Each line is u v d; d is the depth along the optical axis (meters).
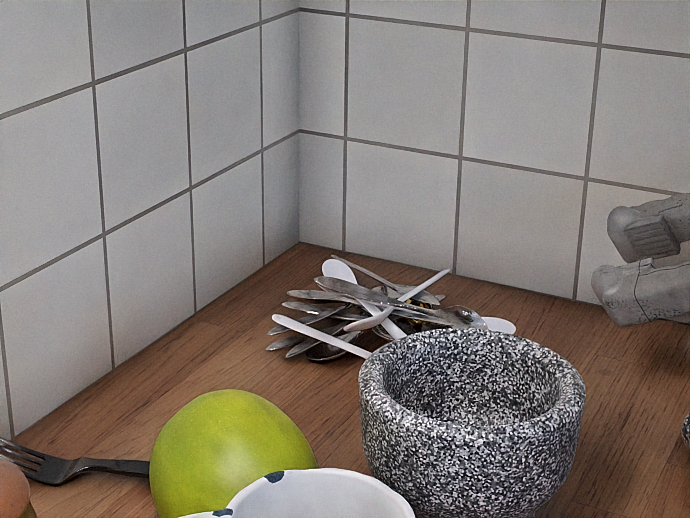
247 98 0.978
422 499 0.659
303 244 1.108
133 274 0.880
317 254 1.087
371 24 1.000
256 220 1.030
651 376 0.884
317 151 1.068
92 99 0.798
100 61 0.798
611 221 0.848
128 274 0.875
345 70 1.026
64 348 0.823
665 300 0.781
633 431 0.813
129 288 0.879
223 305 0.986
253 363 0.895
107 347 0.869
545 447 0.646
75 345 0.834
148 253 0.893
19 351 0.781
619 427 0.818
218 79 0.933
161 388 0.858
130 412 0.827
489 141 0.987
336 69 1.030
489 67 0.965
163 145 0.883
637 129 0.926
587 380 0.878
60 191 0.787
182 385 0.863
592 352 0.918
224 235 0.987
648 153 0.929
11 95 0.728
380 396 0.664
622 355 0.914
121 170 0.843
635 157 0.935
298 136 1.069
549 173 0.973
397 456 0.657
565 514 0.724
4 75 0.719
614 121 0.933
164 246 0.910
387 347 0.718
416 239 1.052
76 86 0.781
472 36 0.962
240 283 1.026
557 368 0.702
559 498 0.740
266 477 0.613
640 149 0.931
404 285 0.988
